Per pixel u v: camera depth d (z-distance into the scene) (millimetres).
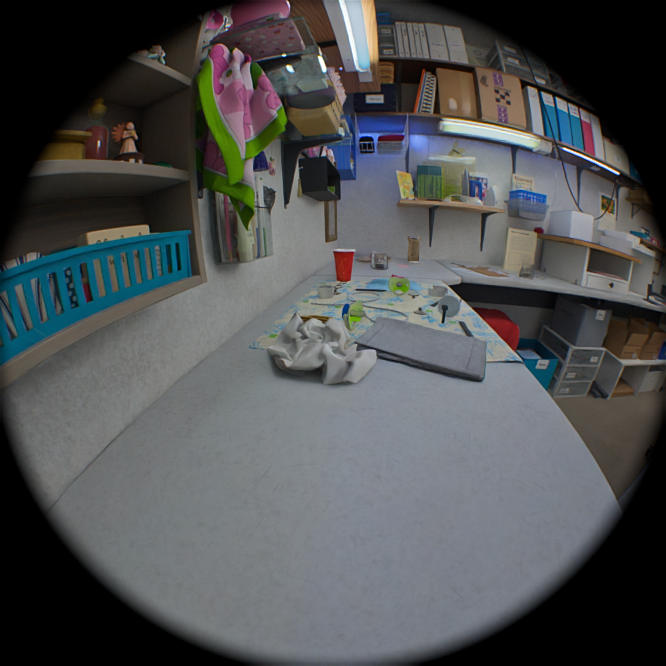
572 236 926
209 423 240
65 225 136
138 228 180
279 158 595
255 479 181
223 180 253
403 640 67
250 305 534
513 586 80
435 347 361
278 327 484
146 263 197
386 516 150
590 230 860
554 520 113
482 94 804
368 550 127
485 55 834
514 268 1246
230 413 257
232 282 456
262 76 205
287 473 188
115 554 93
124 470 167
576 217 877
